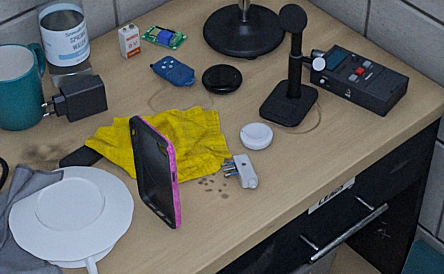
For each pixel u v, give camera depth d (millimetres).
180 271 1051
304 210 1150
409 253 1504
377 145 1196
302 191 1139
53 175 1046
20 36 1274
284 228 1173
